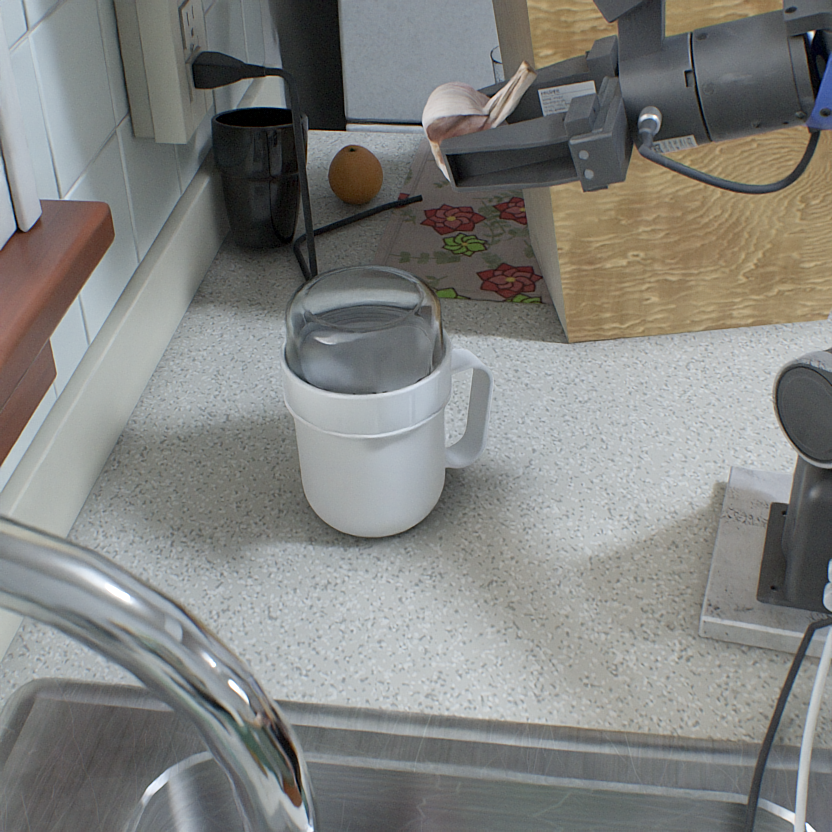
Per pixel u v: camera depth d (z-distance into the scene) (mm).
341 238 1217
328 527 908
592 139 666
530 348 1069
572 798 739
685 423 986
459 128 748
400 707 782
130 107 993
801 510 775
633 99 700
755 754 741
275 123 1201
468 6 1343
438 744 757
